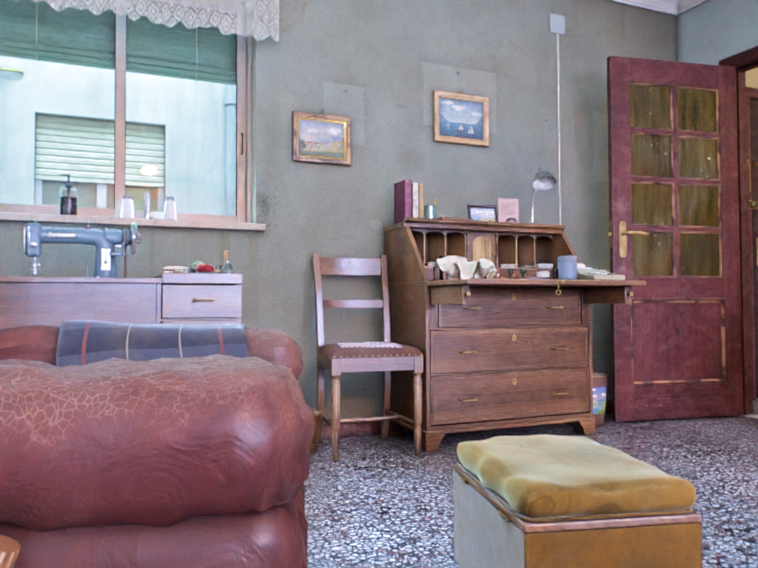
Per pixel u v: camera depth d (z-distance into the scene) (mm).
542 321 3188
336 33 3315
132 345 1122
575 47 3917
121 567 496
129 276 2894
